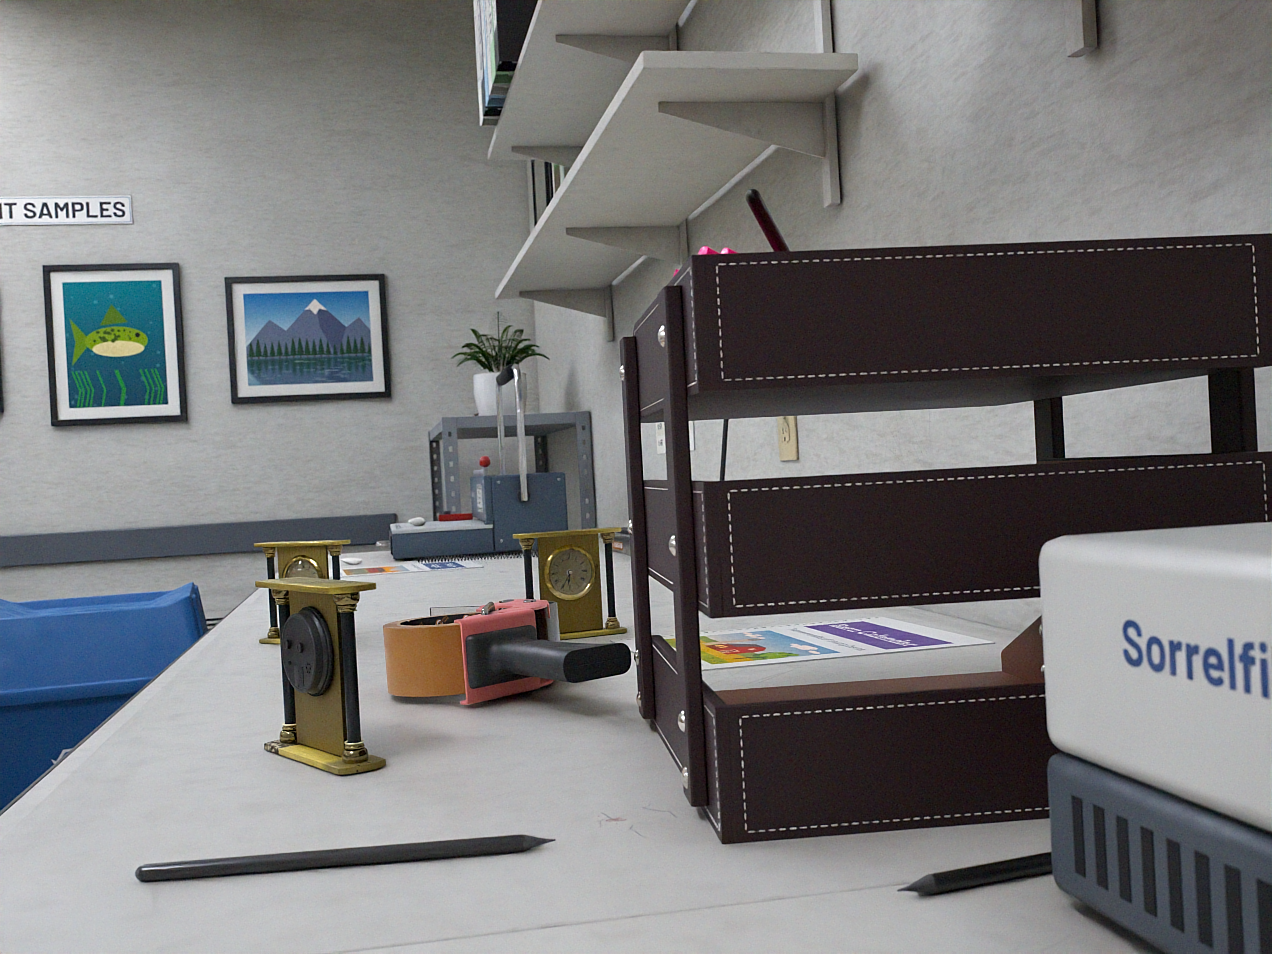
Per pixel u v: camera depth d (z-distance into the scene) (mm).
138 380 4053
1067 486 550
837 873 491
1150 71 898
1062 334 549
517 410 2589
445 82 4254
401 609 1600
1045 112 1038
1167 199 886
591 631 1241
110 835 602
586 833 563
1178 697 364
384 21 4216
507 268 4293
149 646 2500
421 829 584
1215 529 429
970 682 846
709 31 2005
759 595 537
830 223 1529
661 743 740
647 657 774
